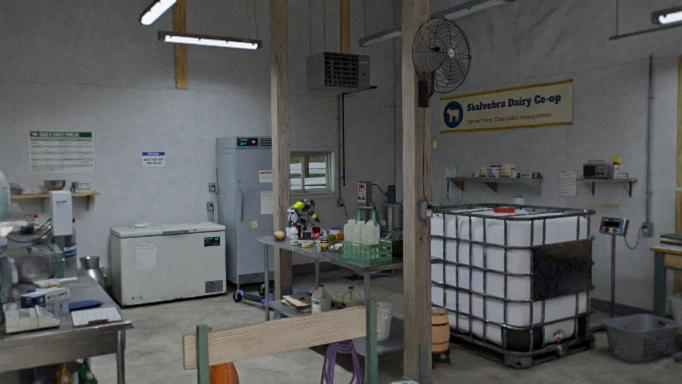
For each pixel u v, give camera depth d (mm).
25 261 3853
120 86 7174
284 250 6049
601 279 6191
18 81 6627
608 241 6103
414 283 4085
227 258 7539
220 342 1542
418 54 3767
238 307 6660
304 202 5433
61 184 6674
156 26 7350
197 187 7718
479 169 7369
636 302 5861
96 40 6971
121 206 7252
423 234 4093
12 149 6636
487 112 7494
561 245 4764
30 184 6742
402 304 6704
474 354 4975
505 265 4649
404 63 4083
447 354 4729
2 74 6542
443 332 4637
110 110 7140
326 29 8545
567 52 6395
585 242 4932
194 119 7660
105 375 4592
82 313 3021
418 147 4038
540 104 6773
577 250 4877
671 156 5500
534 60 6797
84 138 7002
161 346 5290
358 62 7427
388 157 9226
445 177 8266
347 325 1738
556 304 4815
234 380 1629
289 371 4630
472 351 4993
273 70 5968
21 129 6672
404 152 4124
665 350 4969
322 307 5132
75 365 3681
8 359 2693
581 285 4924
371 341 1753
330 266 8782
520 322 4630
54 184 6622
